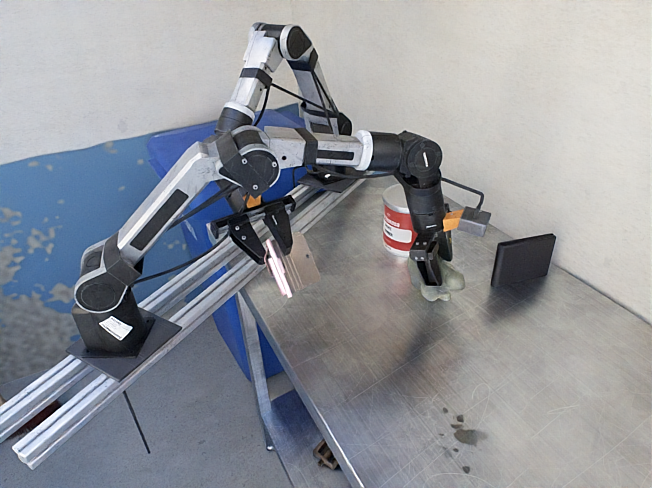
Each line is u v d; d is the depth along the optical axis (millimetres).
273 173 660
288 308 884
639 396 688
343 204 1190
